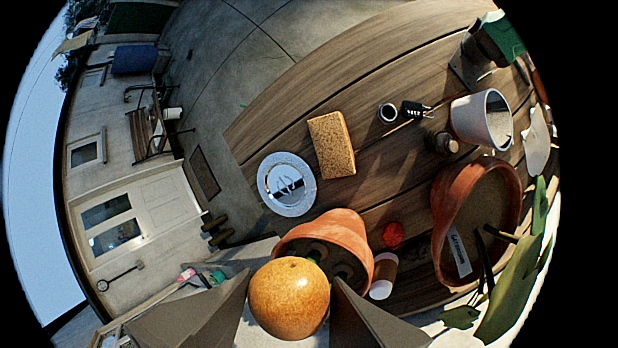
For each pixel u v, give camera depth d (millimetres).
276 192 399
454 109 134
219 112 1571
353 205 314
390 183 264
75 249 459
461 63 86
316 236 196
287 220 407
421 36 122
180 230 1742
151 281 1150
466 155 154
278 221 423
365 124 260
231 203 1843
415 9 87
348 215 280
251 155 410
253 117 374
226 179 1773
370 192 289
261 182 407
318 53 254
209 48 1407
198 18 1347
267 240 1410
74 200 646
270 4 893
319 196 347
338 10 688
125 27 950
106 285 635
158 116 1545
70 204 591
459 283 85
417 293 188
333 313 73
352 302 59
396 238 233
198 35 1438
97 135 1075
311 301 67
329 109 286
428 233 233
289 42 1001
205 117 1705
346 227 229
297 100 311
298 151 344
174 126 2156
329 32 823
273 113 346
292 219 399
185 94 1828
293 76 297
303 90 297
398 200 262
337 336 56
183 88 1829
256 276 83
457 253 80
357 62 225
